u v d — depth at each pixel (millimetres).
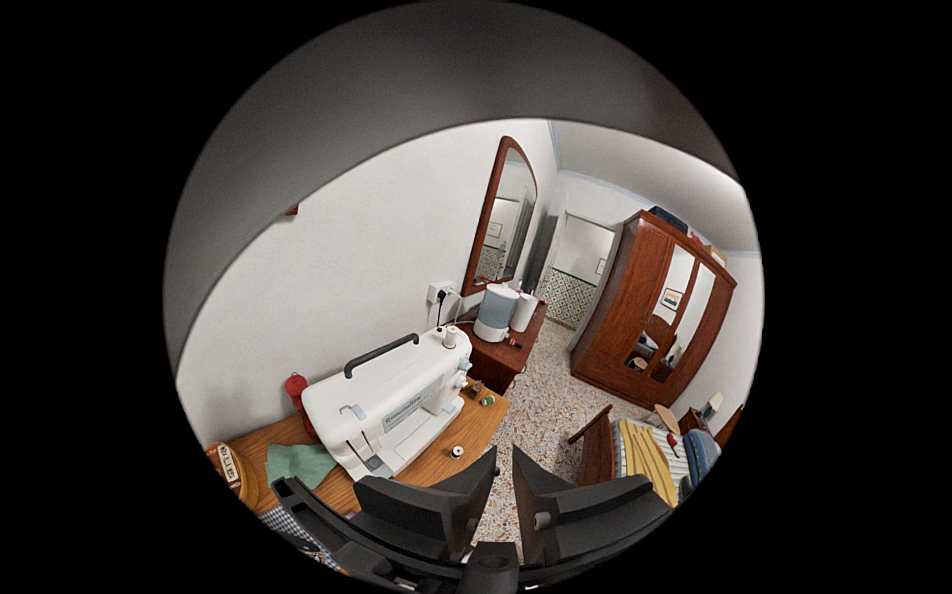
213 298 85
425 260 592
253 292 172
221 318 106
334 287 347
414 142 334
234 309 135
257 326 190
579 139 1046
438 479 279
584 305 3088
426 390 276
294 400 213
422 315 707
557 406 1391
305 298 288
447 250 672
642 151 626
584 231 2799
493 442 994
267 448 131
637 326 1332
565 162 1642
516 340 858
